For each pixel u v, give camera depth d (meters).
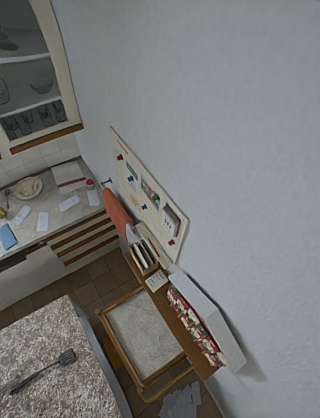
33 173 1.841
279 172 0.370
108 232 2.072
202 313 0.803
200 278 0.873
